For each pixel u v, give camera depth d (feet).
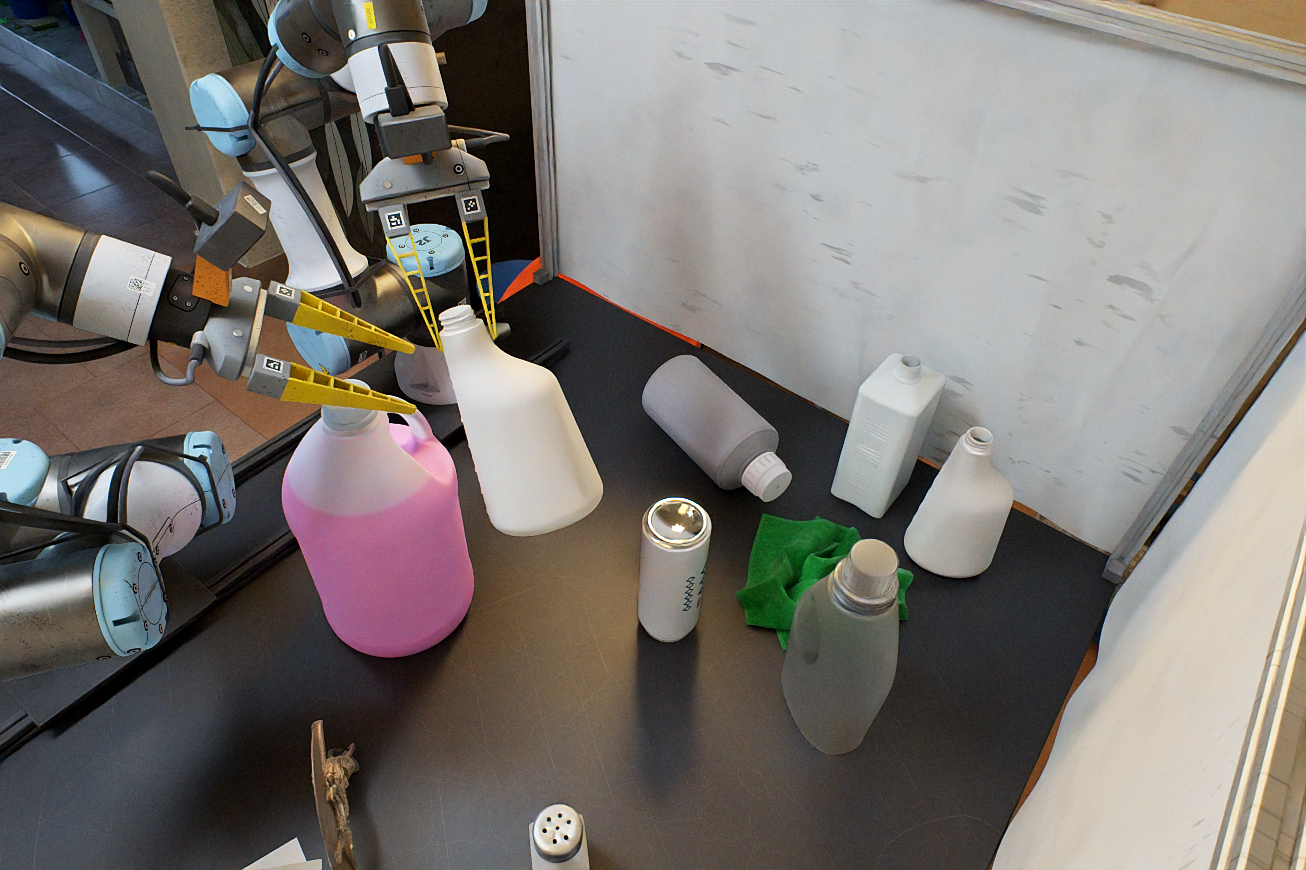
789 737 2.757
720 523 3.380
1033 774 5.256
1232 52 2.223
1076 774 2.064
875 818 2.586
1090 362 3.016
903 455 3.181
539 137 3.978
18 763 2.571
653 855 2.478
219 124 2.675
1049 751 5.369
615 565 3.208
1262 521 1.680
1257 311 2.579
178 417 7.062
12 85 11.259
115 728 2.663
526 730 2.728
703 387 3.456
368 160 6.358
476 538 3.264
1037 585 3.243
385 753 2.651
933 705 2.864
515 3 6.619
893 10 2.756
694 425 3.396
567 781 2.618
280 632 2.933
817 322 3.650
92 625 1.785
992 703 2.881
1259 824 0.744
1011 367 3.196
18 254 1.637
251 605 3.003
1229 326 2.649
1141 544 3.174
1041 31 2.534
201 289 1.858
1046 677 2.962
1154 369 2.871
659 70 3.440
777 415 3.846
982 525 3.000
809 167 3.269
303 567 3.129
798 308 3.675
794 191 3.373
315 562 2.554
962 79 2.741
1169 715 1.591
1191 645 1.674
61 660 1.805
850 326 3.549
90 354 1.867
